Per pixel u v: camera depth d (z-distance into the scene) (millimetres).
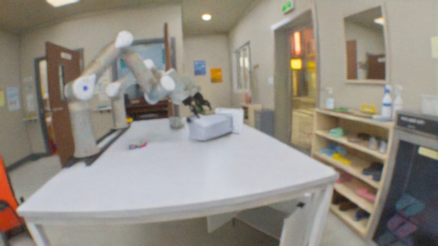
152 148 1186
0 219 881
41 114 3166
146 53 5246
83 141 942
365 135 1314
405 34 923
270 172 783
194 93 1475
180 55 3504
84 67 3179
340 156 1509
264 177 743
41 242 514
